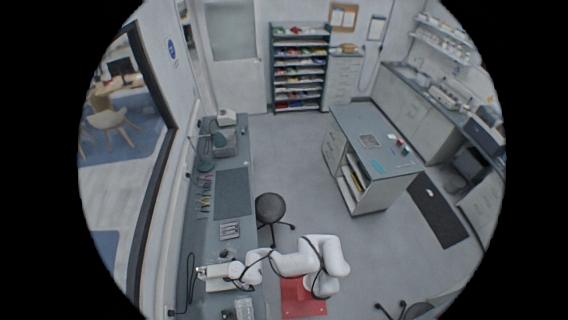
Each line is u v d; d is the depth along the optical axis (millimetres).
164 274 927
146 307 734
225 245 1297
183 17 6479
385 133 2086
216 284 1083
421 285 1769
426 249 2034
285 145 3133
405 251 2026
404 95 3154
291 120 3607
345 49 2965
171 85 1454
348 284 1802
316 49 3110
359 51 3359
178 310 995
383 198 2050
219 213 1456
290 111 3811
